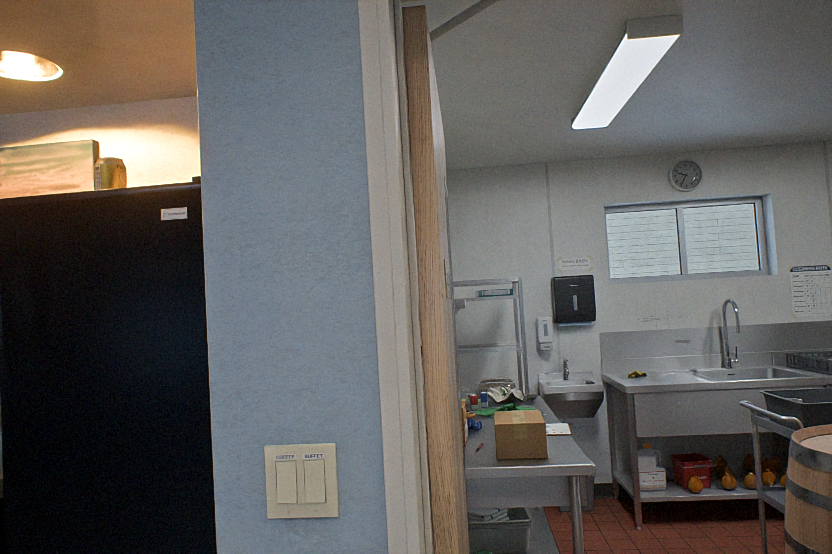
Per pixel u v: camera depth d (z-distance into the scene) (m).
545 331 4.371
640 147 4.214
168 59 1.483
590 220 4.466
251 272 0.979
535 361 4.462
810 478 1.911
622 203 4.463
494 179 4.545
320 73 0.981
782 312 4.311
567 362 4.439
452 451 1.075
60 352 1.189
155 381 1.162
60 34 1.320
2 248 1.213
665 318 4.386
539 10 2.109
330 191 0.972
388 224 0.949
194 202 1.167
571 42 2.393
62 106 1.758
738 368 4.245
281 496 0.949
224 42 0.999
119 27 1.306
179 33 1.350
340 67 0.979
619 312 4.419
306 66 0.984
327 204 0.971
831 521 1.825
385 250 0.947
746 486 3.769
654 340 4.384
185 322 1.160
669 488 3.874
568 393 4.081
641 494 3.793
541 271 4.484
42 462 1.184
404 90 1.037
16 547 1.184
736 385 3.692
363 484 0.947
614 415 4.392
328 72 0.980
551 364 4.450
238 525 0.964
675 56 2.597
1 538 1.247
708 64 2.712
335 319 0.962
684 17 2.227
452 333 1.530
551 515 4.069
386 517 0.942
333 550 0.948
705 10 2.180
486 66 2.590
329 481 0.947
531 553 2.887
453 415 1.235
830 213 4.306
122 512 1.160
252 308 0.976
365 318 0.958
